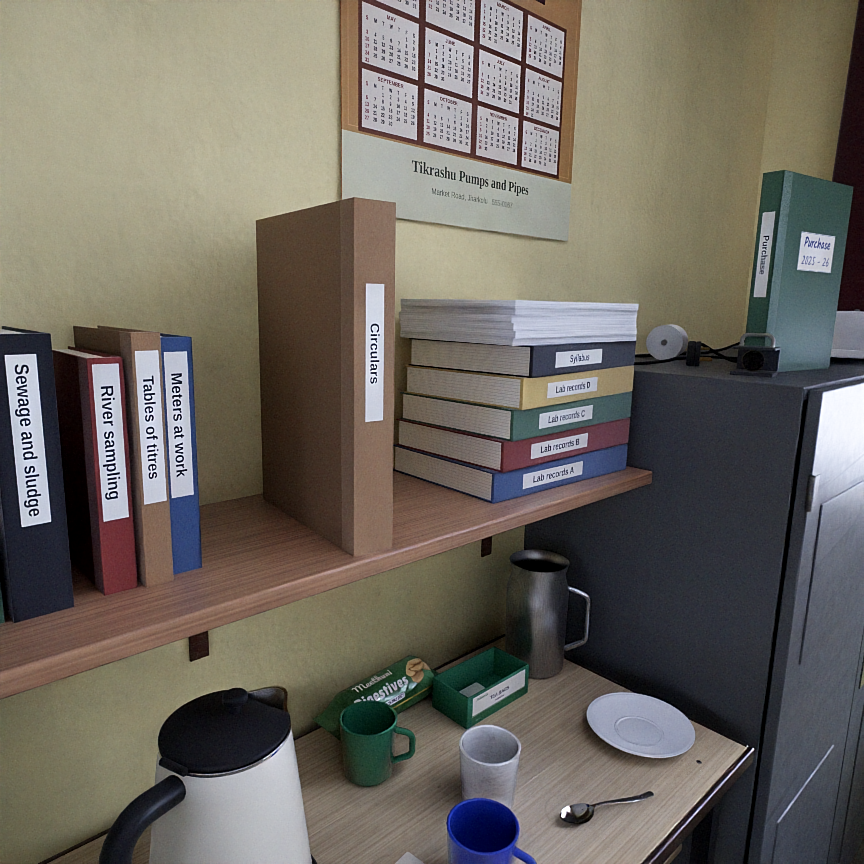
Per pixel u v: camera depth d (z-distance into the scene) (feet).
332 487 2.192
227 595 1.824
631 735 3.072
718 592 3.251
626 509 3.582
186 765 1.825
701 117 4.873
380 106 2.903
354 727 2.882
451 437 2.921
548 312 2.756
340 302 2.030
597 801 2.683
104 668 2.462
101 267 2.247
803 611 3.120
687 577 3.364
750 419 3.045
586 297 4.220
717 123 5.054
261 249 2.486
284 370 2.419
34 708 2.315
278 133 2.613
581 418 3.041
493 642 3.934
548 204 3.793
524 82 3.504
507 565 4.077
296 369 2.334
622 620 3.680
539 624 3.478
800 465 2.922
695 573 3.329
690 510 3.311
